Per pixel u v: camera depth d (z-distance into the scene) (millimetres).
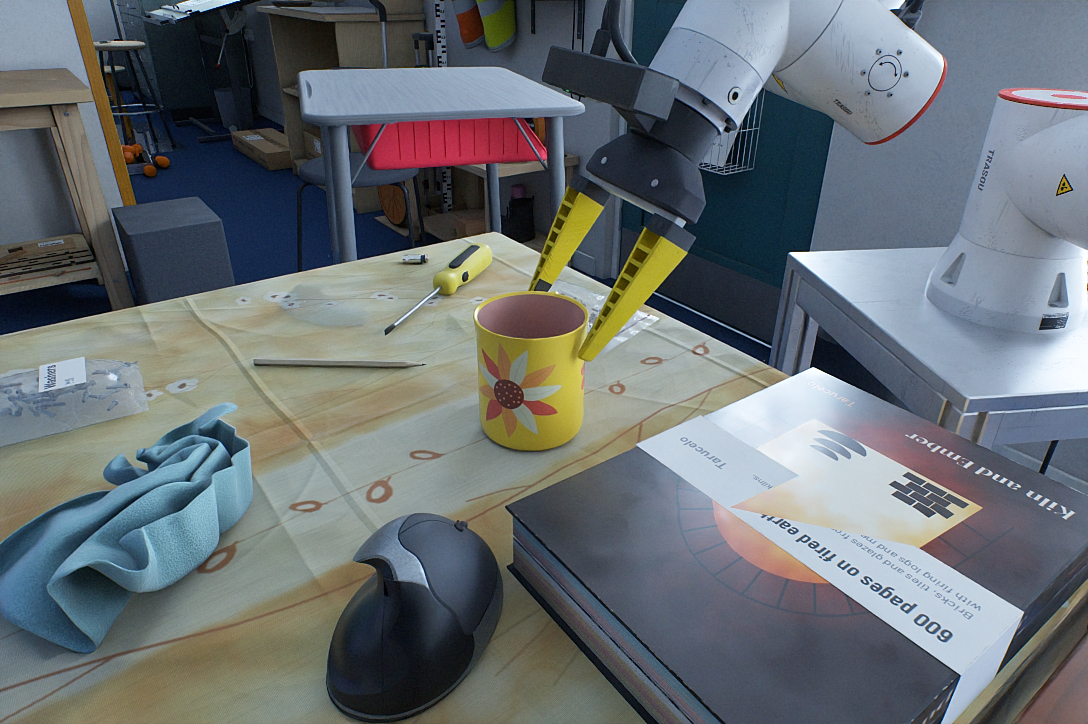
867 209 1868
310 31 3984
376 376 651
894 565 381
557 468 534
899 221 1807
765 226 2220
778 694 312
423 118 1228
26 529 420
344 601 418
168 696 361
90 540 391
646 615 349
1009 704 415
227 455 463
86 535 402
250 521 477
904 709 307
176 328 730
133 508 405
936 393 633
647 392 633
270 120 5754
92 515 404
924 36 1640
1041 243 680
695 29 486
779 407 520
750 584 368
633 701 360
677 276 2576
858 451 473
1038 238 679
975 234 720
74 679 369
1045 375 629
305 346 700
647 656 341
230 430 477
